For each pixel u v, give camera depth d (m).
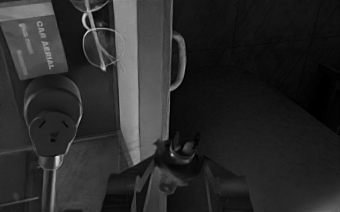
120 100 0.824
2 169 0.785
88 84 0.801
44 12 0.648
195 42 1.503
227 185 0.221
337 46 1.791
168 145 0.298
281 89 1.816
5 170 0.782
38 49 0.679
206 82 1.457
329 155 1.025
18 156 0.826
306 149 1.043
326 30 1.712
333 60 1.833
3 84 0.737
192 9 1.419
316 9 1.627
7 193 0.720
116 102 0.853
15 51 0.667
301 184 0.922
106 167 1.694
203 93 1.391
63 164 1.600
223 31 1.521
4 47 0.700
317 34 1.706
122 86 0.764
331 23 1.700
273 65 1.714
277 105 1.296
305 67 1.792
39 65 0.696
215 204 0.257
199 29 1.477
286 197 0.900
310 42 1.720
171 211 1.103
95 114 0.849
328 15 1.668
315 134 1.135
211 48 1.545
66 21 0.713
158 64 0.432
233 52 1.595
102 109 0.848
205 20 1.464
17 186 0.738
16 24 0.643
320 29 1.696
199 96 1.382
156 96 0.455
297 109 1.329
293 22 1.621
